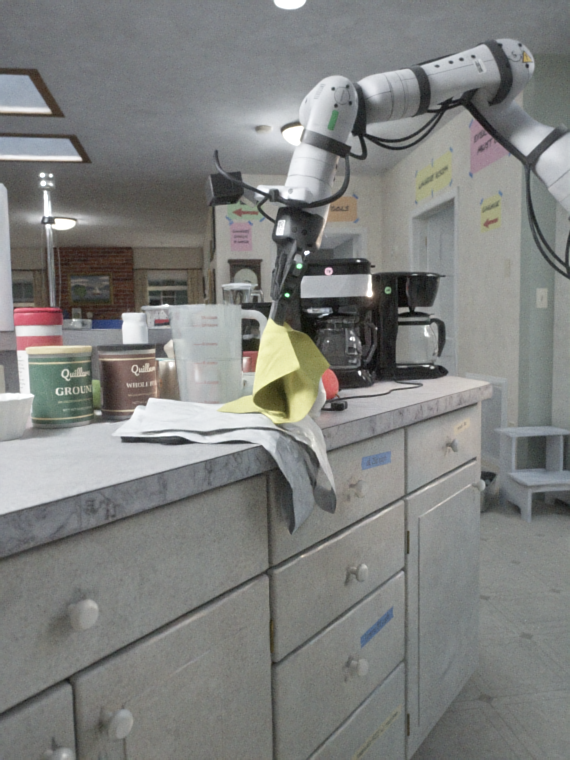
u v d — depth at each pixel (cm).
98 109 418.0
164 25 304.7
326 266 154.0
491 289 402.9
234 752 84.7
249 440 84.0
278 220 90.2
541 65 345.6
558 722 163.6
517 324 372.4
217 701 81.3
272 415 88.9
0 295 121.0
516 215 369.3
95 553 64.9
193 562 77.0
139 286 1126.6
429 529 138.1
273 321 91.5
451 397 140.6
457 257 449.9
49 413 100.4
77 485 63.2
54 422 100.5
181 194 684.9
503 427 390.9
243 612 85.5
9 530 54.5
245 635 85.6
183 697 76.1
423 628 137.5
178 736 75.6
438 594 144.1
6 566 56.8
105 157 533.5
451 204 474.3
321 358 94.9
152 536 71.3
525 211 359.4
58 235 956.7
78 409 102.1
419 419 126.5
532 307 357.9
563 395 353.5
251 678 87.6
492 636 209.4
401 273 173.5
